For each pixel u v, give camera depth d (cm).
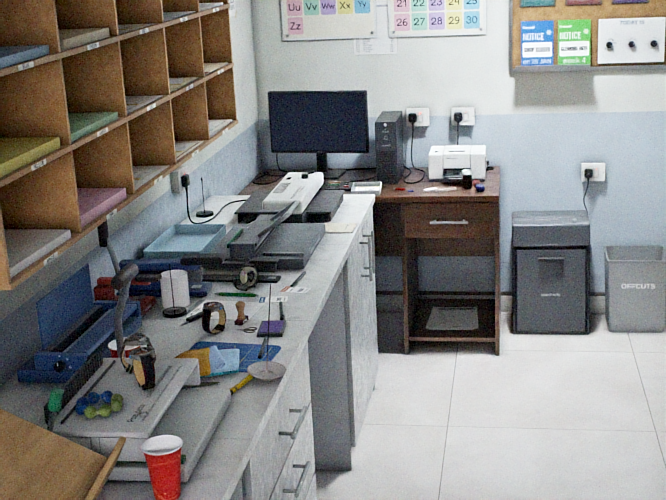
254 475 235.5
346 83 520.5
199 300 317.2
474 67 508.9
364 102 501.8
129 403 221.8
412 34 508.1
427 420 427.3
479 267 537.1
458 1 500.4
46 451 192.2
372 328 436.4
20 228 239.4
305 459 294.1
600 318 527.2
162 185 384.8
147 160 306.0
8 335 266.9
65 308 275.3
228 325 295.9
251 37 516.8
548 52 497.0
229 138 476.5
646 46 491.5
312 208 398.1
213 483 210.8
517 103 510.7
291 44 519.1
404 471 388.1
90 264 318.9
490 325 503.2
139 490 209.5
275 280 329.8
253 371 259.7
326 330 376.0
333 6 509.9
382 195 474.1
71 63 263.8
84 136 241.2
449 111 516.8
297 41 518.2
